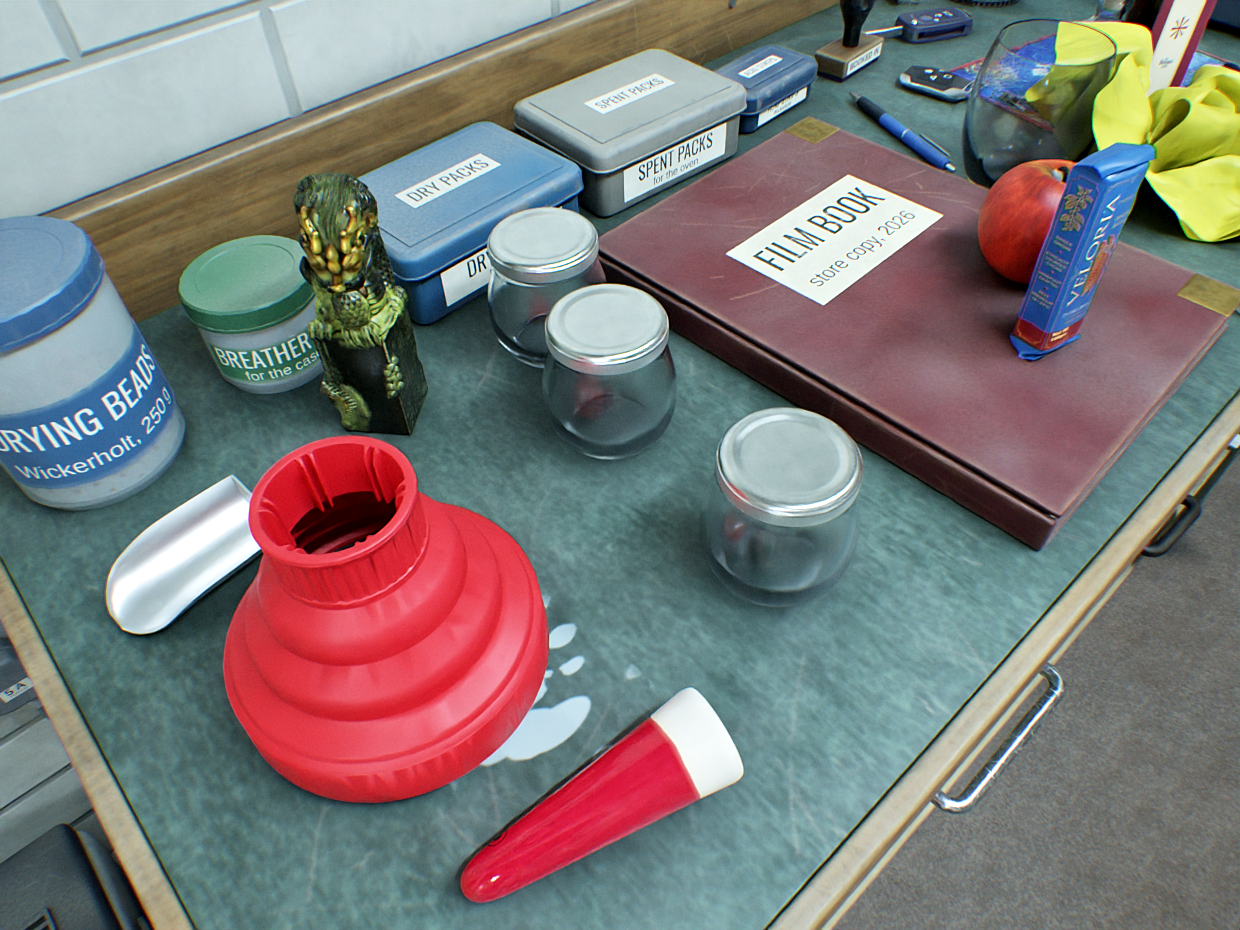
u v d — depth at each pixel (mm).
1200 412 482
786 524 353
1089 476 419
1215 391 493
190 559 429
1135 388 458
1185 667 1354
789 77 700
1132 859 1167
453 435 487
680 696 341
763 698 376
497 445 481
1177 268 527
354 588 303
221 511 440
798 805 344
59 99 483
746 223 572
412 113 620
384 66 606
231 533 440
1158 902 1131
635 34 722
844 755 358
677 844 336
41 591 424
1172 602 1434
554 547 433
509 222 492
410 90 609
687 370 518
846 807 343
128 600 414
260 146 558
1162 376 464
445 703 333
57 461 427
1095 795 1227
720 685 380
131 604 414
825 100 742
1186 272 524
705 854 333
